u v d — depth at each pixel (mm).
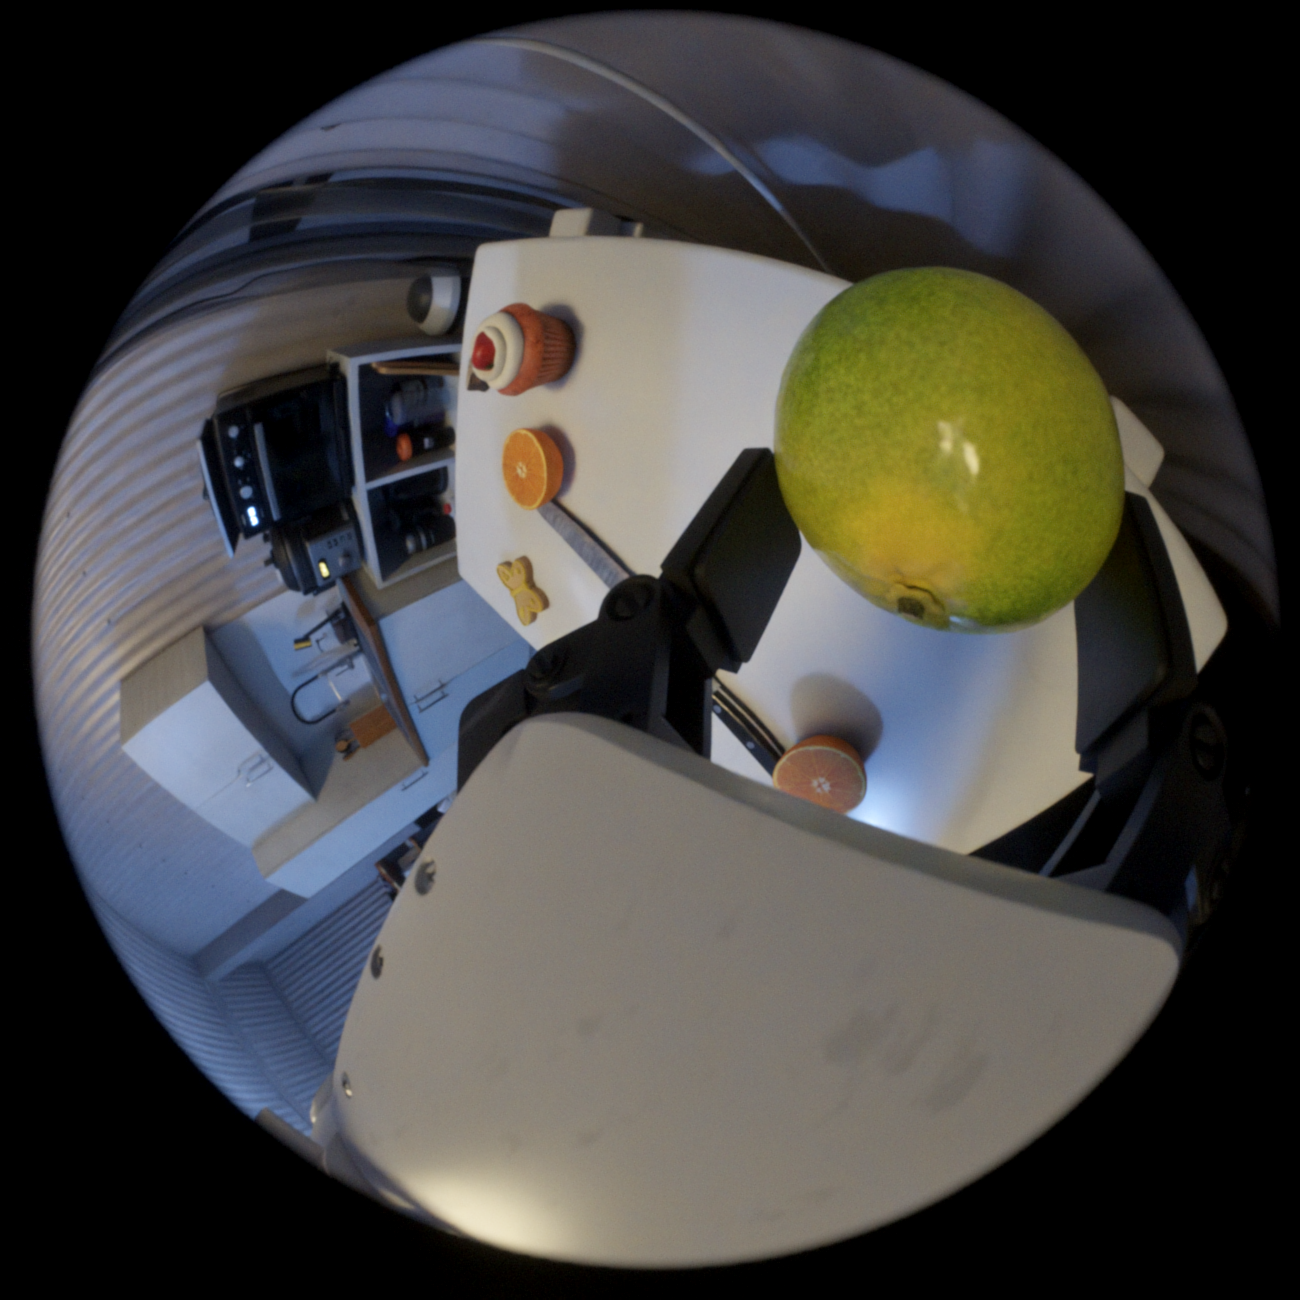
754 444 217
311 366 746
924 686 214
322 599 1287
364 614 1091
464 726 79
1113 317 61
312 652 1357
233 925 1252
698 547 65
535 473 298
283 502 715
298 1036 1220
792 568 93
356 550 1029
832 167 116
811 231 246
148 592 549
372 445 1079
